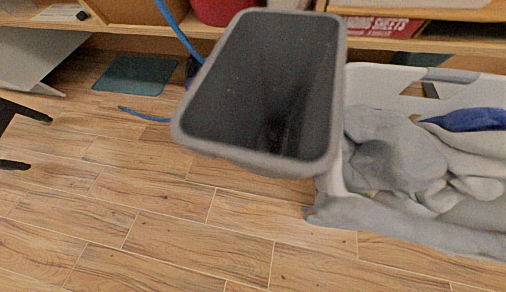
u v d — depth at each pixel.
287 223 0.482
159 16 0.368
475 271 0.409
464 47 0.303
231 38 0.258
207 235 0.479
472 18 0.257
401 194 0.395
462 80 0.337
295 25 0.283
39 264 0.469
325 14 0.259
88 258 0.469
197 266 0.446
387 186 0.322
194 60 0.711
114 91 0.774
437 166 0.263
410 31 0.301
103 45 0.926
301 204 0.505
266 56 0.356
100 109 0.737
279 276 0.426
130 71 0.843
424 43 0.310
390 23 0.294
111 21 0.405
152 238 0.484
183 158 0.600
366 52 0.674
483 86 0.342
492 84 0.335
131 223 0.506
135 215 0.517
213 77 0.229
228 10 0.337
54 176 0.596
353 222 0.218
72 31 0.778
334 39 0.255
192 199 0.530
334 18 0.254
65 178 0.590
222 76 0.254
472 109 0.344
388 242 0.447
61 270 0.459
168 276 0.439
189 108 0.192
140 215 0.516
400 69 0.351
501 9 0.262
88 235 0.497
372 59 0.699
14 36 0.619
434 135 0.393
